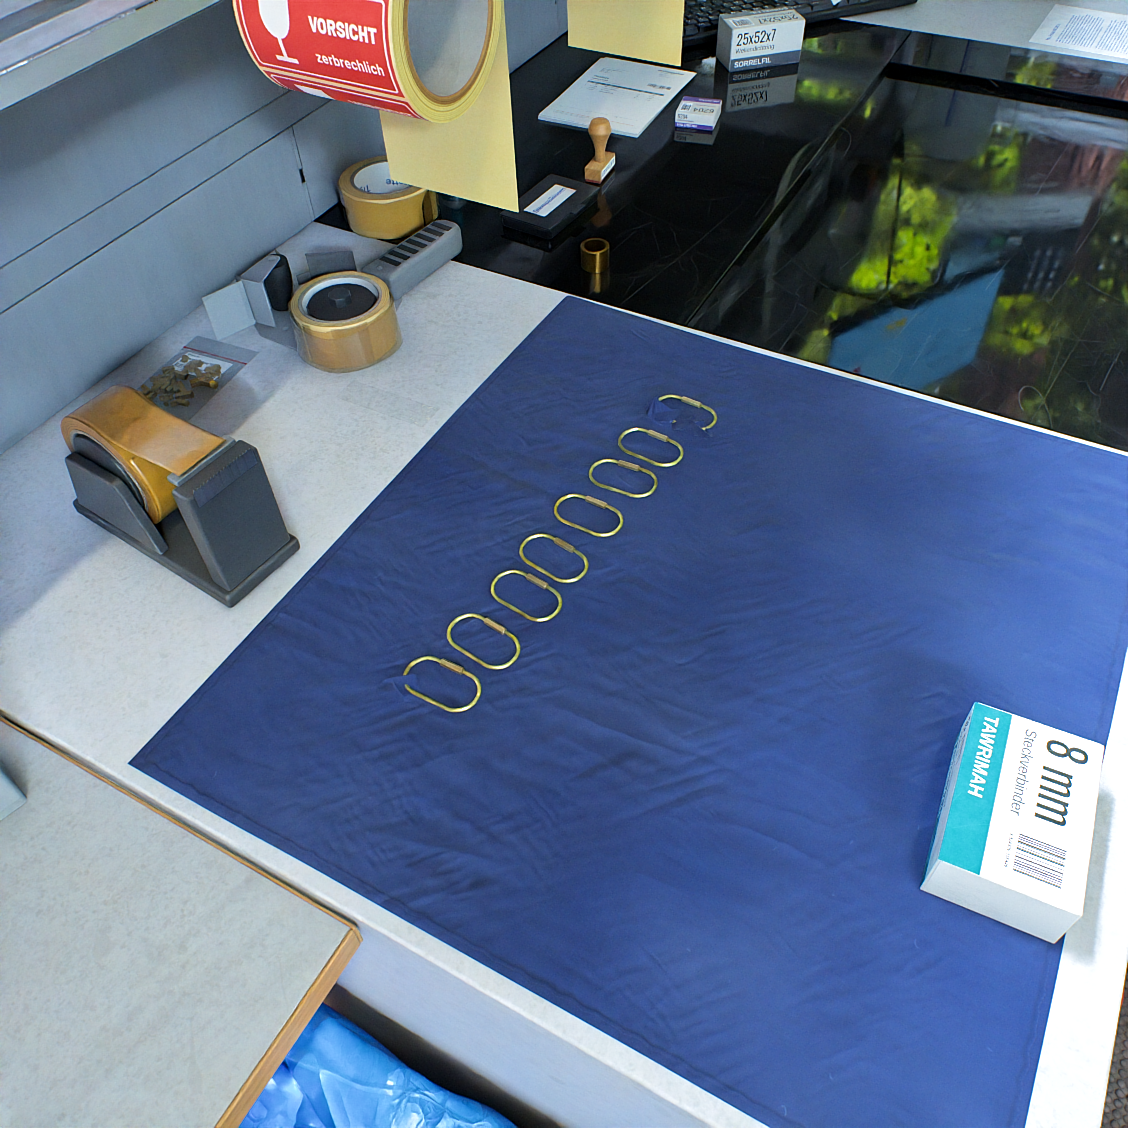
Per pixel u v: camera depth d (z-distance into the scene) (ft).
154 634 2.477
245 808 2.141
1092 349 3.185
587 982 1.872
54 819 2.178
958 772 1.978
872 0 5.003
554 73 4.674
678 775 2.159
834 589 2.496
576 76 4.643
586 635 2.425
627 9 2.535
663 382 3.078
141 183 3.061
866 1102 1.720
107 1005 1.908
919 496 2.706
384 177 3.836
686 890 1.985
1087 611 2.422
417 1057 2.967
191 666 2.406
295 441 2.954
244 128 3.351
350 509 2.752
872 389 3.020
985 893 1.867
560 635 2.428
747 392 3.031
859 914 1.941
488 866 2.033
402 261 3.400
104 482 2.454
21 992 1.930
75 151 2.825
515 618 2.468
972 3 5.075
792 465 2.806
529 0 4.610
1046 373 3.050
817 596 2.482
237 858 2.102
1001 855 1.858
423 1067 3.051
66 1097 1.801
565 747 2.216
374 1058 2.532
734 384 3.059
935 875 1.901
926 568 2.532
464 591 2.533
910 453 2.823
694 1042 1.794
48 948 1.986
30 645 2.467
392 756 2.215
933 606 2.448
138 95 2.943
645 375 3.104
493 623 2.436
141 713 2.319
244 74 3.270
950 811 1.921
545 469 2.830
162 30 2.948
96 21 1.494
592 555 2.601
